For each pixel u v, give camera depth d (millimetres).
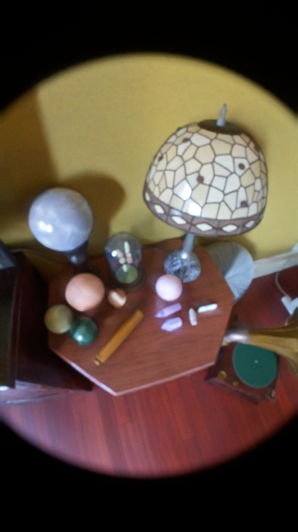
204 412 916
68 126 388
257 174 315
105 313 591
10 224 534
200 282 667
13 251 540
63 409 908
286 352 733
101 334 551
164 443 828
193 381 1012
